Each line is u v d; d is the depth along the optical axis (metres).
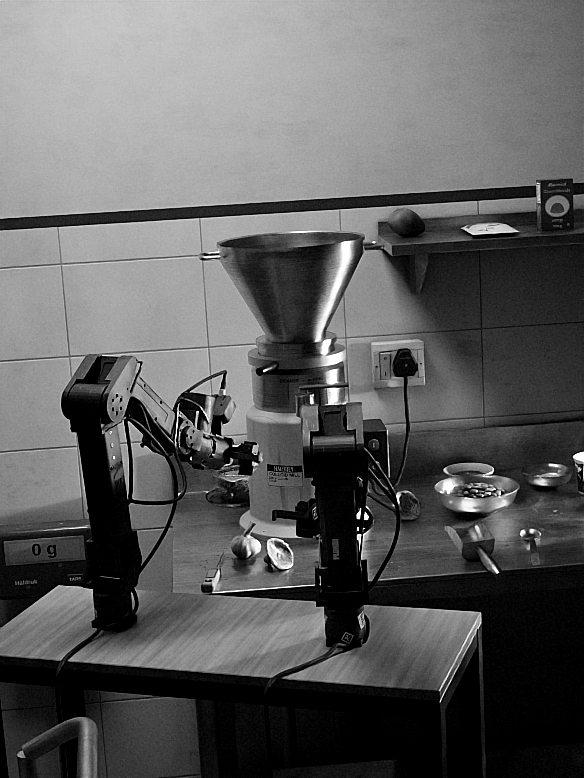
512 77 3.059
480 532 2.697
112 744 3.300
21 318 3.082
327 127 3.050
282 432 2.768
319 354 2.778
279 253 2.660
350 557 2.138
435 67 3.042
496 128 3.078
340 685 2.052
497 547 2.702
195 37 2.991
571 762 3.124
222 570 2.660
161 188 3.049
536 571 2.585
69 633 2.297
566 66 3.063
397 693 2.027
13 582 3.093
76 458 3.155
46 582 3.099
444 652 2.139
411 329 3.154
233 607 2.371
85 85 2.993
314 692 2.070
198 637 2.250
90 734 1.803
